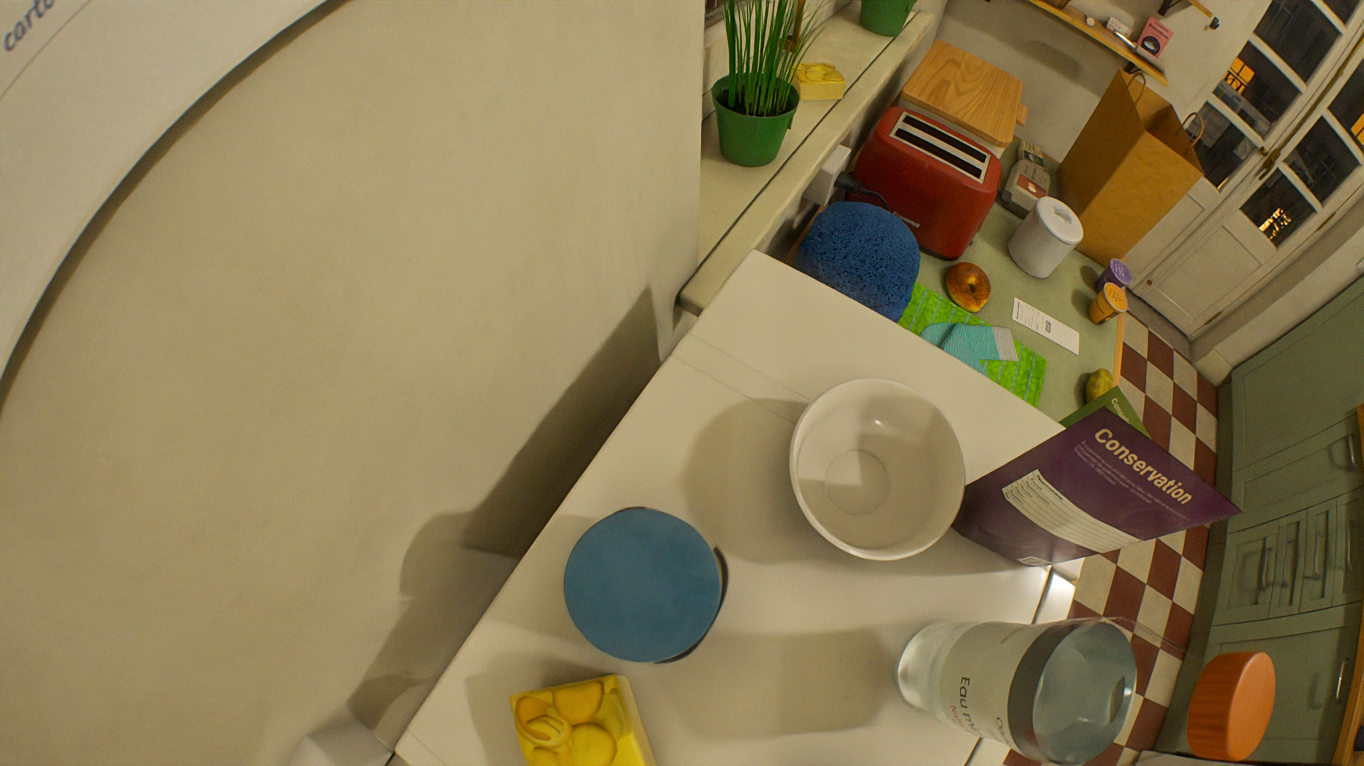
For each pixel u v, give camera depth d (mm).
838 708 242
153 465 105
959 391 328
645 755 212
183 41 57
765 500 296
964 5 1264
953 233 807
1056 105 1349
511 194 231
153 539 108
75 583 70
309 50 100
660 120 314
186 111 74
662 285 484
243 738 174
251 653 175
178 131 75
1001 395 328
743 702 245
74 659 63
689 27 273
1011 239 892
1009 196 746
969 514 262
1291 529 836
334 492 210
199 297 107
